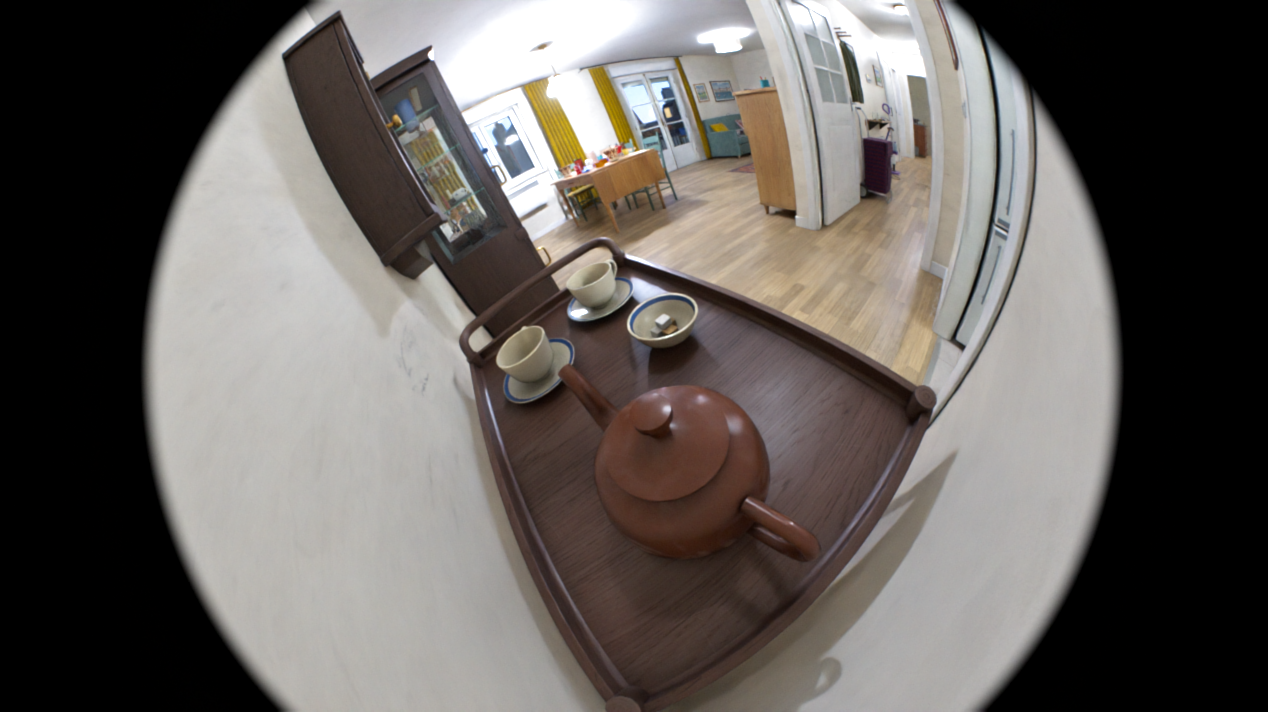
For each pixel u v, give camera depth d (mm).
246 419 54
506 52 1414
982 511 60
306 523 72
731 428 171
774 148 1577
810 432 245
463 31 742
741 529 159
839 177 1535
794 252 1636
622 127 3610
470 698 72
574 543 252
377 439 194
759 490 161
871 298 1157
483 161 840
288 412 97
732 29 1913
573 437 345
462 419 421
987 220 348
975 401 145
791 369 300
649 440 159
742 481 151
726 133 3998
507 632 160
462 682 81
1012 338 88
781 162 1628
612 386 380
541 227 4088
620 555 231
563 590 218
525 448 358
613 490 172
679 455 150
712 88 3930
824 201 1615
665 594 194
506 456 359
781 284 1466
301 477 87
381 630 69
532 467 333
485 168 864
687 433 156
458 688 74
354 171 277
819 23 611
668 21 1613
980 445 101
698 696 185
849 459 210
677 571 206
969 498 84
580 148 3545
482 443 435
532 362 383
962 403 184
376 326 297
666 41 2350
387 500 161
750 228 2043
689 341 387
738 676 182
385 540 130
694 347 376
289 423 95
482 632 139
